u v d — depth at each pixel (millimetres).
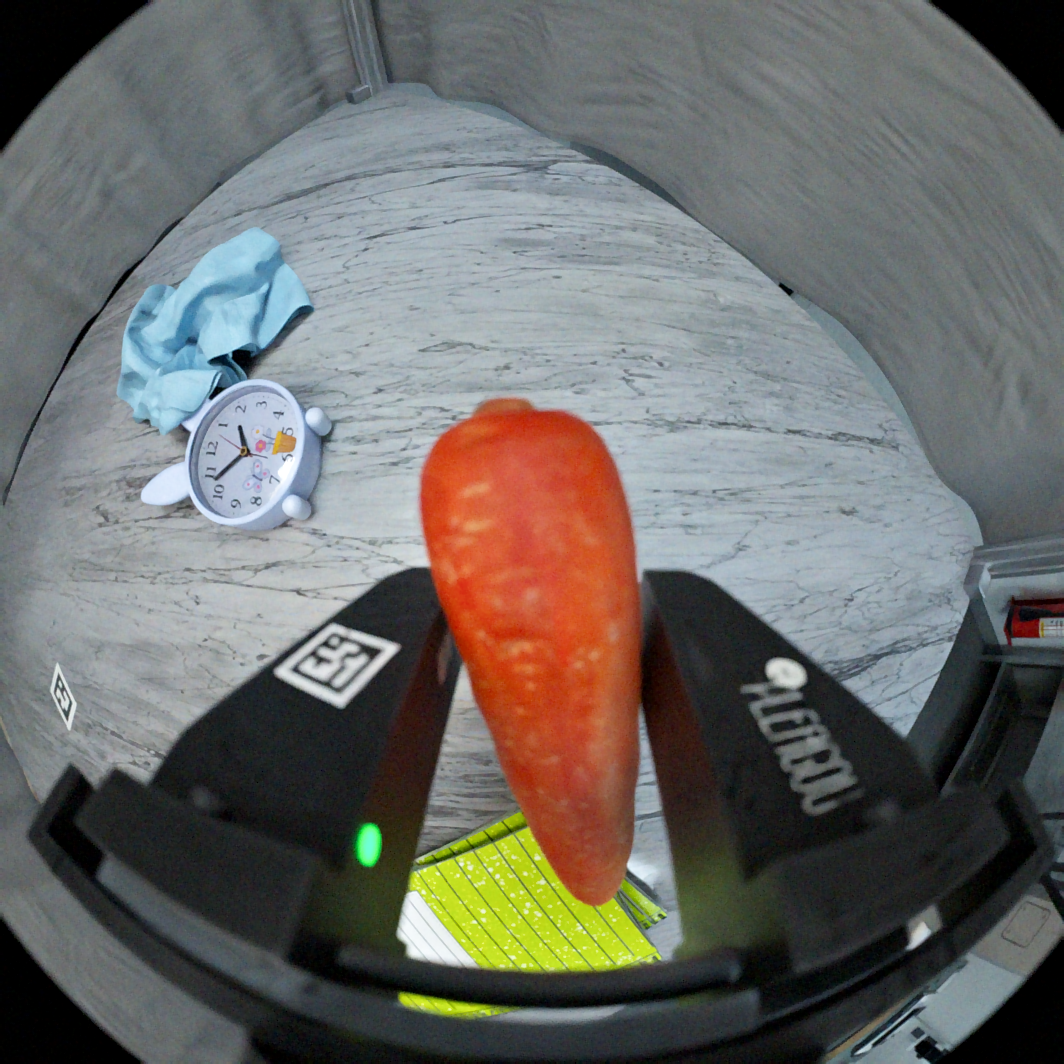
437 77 324
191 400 259
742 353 326
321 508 295
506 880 233
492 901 227
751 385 323
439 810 273
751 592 303
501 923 220
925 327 251
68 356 374
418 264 322
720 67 169
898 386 327
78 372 295
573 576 66
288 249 321
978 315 185
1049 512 206
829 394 328
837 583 307
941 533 321
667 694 69
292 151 343
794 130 181
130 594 275
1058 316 96
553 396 312
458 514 66
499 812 275
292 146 345
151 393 250
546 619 67
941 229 157
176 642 274
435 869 236
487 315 318
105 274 282
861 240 233
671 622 76
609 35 186
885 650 303
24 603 255
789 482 315
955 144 77
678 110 245
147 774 253
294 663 62
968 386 238
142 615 274
